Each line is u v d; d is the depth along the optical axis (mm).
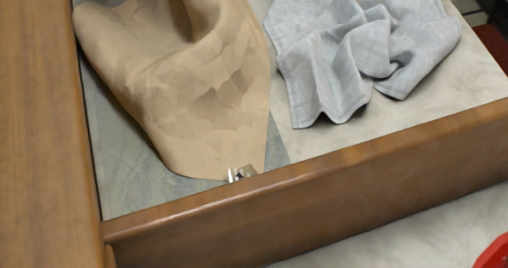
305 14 914
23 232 286
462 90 822
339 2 878
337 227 468
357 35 824
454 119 457
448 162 469
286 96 819
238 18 791
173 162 738
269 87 823
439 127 452
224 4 778
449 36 854
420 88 825
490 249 311
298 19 909
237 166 745
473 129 456
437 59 825
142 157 757
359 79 789
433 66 821
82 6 871
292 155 757
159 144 742
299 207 440
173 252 423
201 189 726
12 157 314
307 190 432
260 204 424
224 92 779
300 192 431
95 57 814
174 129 745
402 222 491
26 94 342
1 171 308
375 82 831
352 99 785
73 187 302
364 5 889
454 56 864
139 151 763
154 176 739
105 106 811
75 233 285
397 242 479
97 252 280
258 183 423
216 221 420
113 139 775
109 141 774
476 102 808
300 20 908
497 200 502
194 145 752
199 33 819
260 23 912
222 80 775
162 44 858
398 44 863
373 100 813
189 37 862
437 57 825
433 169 467
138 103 751
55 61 359
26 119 330
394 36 887
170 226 408
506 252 314
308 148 764
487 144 473
